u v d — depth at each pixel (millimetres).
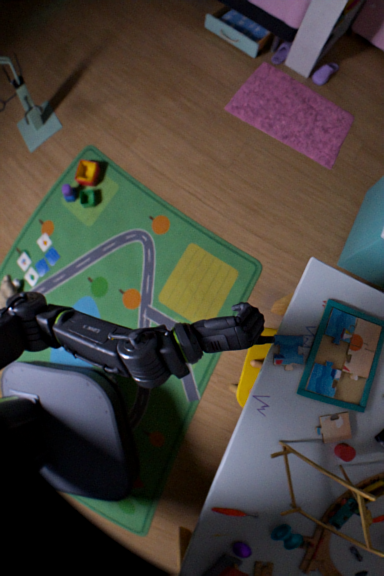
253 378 778
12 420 233
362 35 2190
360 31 2171
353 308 777
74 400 485
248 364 793
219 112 1476
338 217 1539
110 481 397
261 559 318
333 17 1524
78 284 816
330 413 613
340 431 591
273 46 1788
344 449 548
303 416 583
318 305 739
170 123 1316
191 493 634
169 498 576
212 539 308
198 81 1489
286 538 360
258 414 541
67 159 976
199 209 1224
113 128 1152
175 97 1384
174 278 1042
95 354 305
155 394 790
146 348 321
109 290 880
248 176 1407
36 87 975
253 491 431
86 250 889
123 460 469
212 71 1558
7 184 759
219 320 405
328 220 1505
